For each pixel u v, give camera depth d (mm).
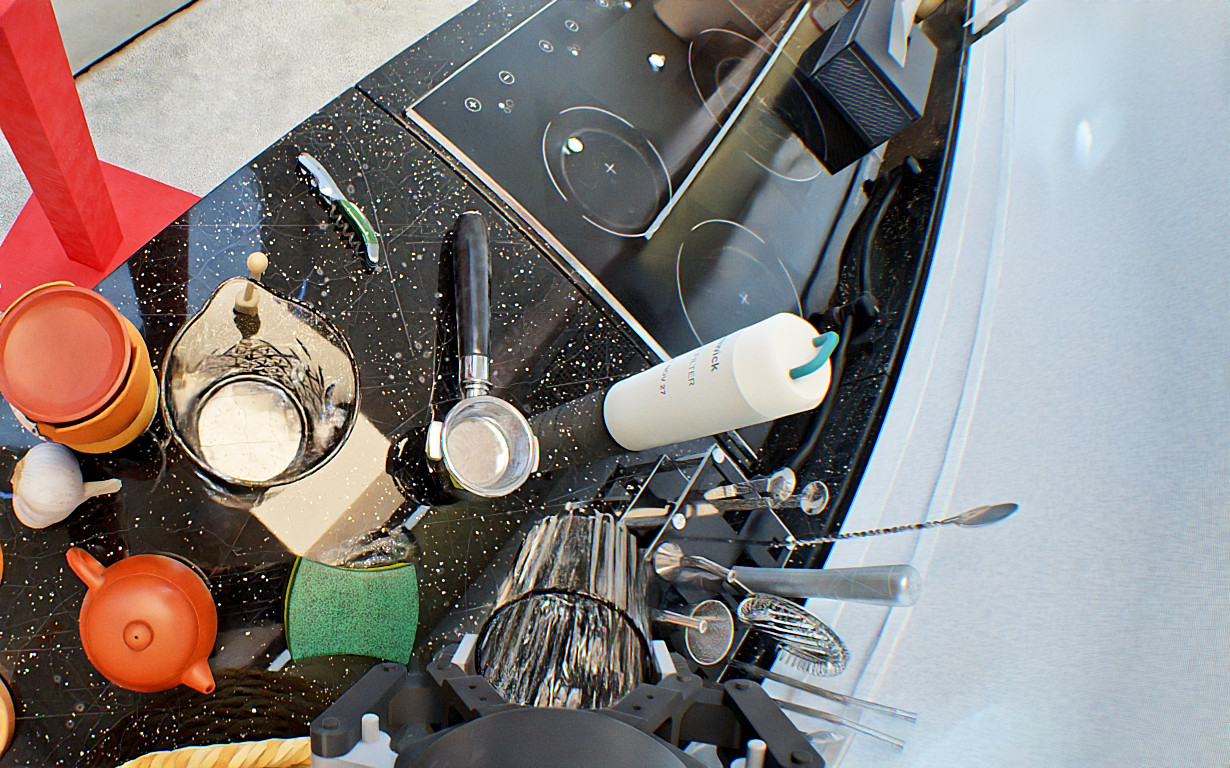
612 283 500
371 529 431
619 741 98
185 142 1496
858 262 568
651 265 511
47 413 280
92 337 294
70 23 1291
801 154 588
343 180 495
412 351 467
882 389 445
